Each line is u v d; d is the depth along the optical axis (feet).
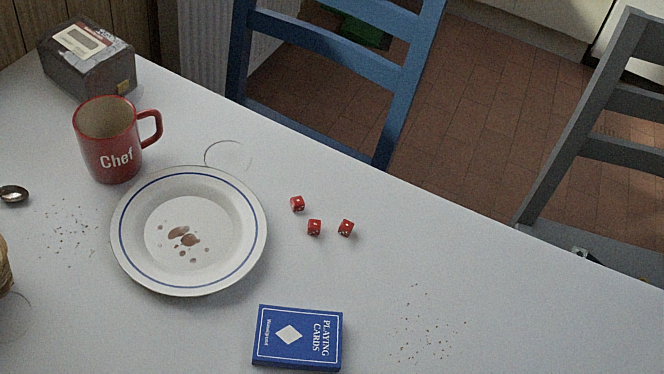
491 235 2.091
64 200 2.060
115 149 2.005
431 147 5.690
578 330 1.721
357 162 2.383
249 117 2.558
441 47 7.213
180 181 2.145
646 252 2.982
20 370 1.465
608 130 6.081
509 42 7.467
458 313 1.796
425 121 6.015
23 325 1.599
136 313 1.710
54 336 1.589
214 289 1.761
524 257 2.003
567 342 1.682
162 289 1.739
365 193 2.243
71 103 2.515
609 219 4.950
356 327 1.742
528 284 1.898
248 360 1.615
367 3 3.024
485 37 7.512
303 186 2.250
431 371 1.609
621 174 5.480
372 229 2.094
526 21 7.345
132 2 4.010
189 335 1.668
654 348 1.626
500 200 5.136
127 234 1.911
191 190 2.140
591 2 6.458
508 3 7.139
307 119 5.900
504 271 1.948
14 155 2.211
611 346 1.654
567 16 6.749
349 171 2.337
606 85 2.536
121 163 2.072
